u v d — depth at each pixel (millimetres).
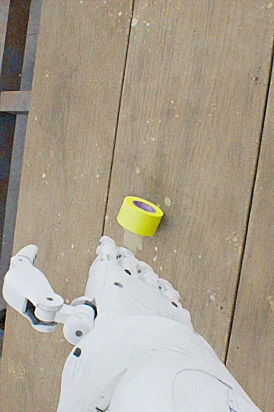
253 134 438
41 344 654
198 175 479
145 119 531
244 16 448
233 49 455
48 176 653
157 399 126
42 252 658
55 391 630
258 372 426
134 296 264
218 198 462
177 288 493
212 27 473
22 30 1822
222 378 164
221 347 454
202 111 478
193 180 483
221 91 463
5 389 715
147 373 138
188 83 491
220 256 459
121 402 129
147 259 523
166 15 515
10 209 2183
